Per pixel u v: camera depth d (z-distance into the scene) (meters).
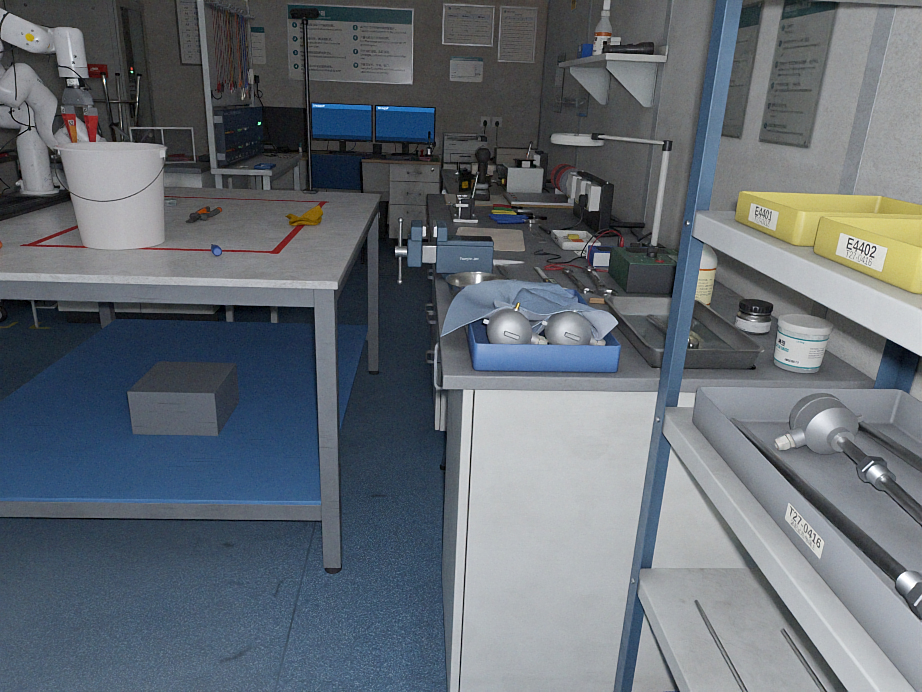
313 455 2.112
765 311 1.393
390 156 6.040
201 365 2.365
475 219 2.519
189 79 6.140
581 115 3.400
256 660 1.654
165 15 5.957
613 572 1.314
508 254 2.040
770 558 0.777
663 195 2.137
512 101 6.351
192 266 1.745
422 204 5.920
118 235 1.865
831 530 0.717
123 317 3.889
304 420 2.332
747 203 0.902
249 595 1.864
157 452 2.094
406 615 1.816
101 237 1.861
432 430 2.816
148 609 1.800
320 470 1.845
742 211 0.916
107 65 5.460
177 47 6.047
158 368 2.326
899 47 1.158
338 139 6.187
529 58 6.227
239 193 2.951
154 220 1.920
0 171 6.319
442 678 1.625
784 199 0.935
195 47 6.040
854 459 0.913
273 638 1.722
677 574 1.233
